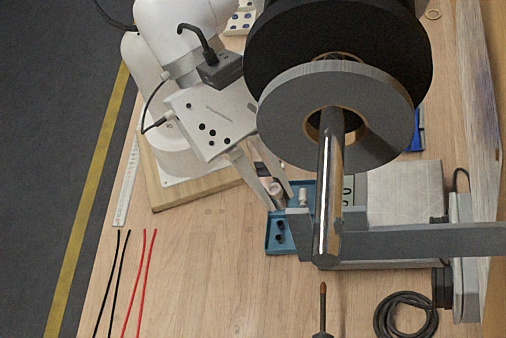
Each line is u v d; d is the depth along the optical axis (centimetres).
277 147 48.1
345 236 40.9
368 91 43.0
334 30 45.6
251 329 103.8
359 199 109.6
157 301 109.9
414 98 49.7
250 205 117.1
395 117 44.5
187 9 81.6
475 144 76.7
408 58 46.8
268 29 46.1
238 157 88.2
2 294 228.7
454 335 96.6
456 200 89.4
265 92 44.7
